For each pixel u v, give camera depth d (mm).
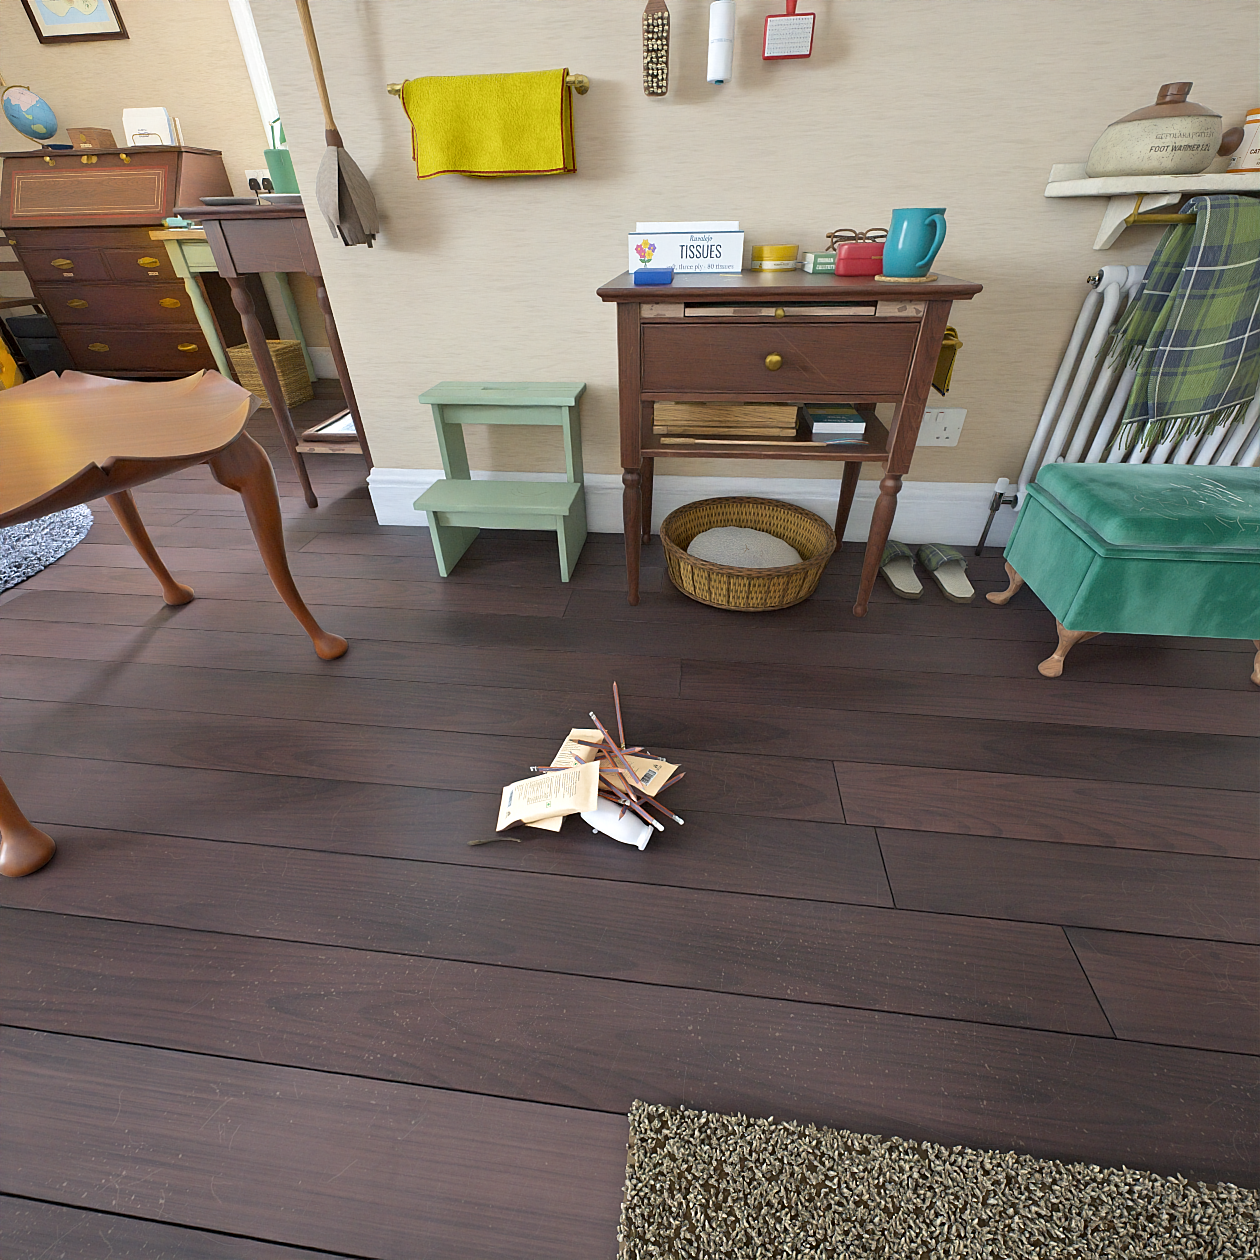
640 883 816
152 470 770
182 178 2754
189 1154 584
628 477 1212
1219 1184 540
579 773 862
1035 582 1198
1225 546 975
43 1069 646
